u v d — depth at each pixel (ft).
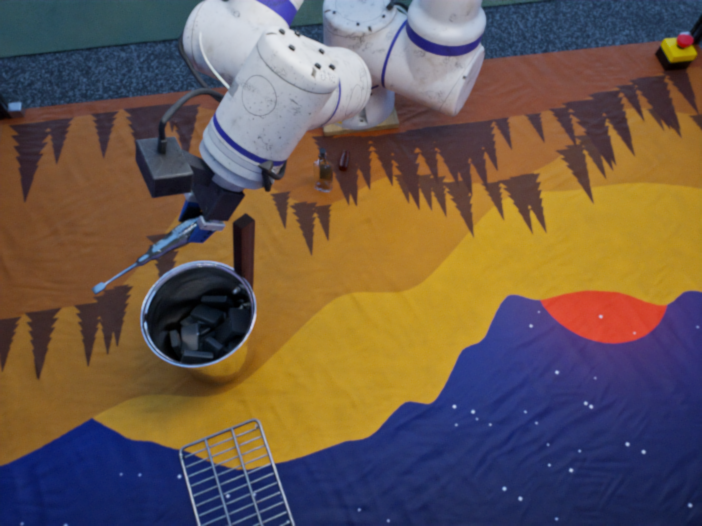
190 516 3.380
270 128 2.082
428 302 4.056
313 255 4.200
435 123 4.806
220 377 3.562
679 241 4.351
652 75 5.139
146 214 4.315
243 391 3.728
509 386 3.797
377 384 3.776
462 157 4.651
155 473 3.482
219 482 3.471
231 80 2.531
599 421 3.709
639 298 4.121
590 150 4.726
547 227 4.372
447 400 3.742
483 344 3.926
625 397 3.787
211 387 3.733
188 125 4.716
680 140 4.804
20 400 3.657
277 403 3.699
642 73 5.147
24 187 4.392
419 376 3.809
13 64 8.692
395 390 3.762
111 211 4.318
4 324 3.885
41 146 4.574
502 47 9.176
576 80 5.081
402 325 3.971
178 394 3.706
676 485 3.542
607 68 5.161
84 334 3.871
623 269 4.226
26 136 4.615
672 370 3.882
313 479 3.495
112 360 3.795
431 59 3.752
